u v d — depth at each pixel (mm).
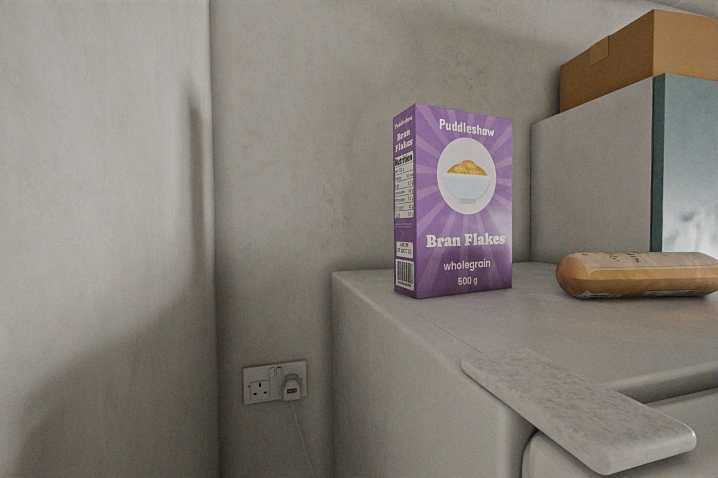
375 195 780
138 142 305
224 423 700
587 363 231
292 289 732
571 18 926
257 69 699
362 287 530
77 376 205
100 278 235
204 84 608
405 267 463
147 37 333
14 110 160
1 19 153
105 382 239
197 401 508
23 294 163
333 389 724
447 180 454
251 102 697
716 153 633
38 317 173
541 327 313
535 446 159
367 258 778
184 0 478
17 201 160
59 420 188
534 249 893
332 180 750
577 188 762
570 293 441
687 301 409
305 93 728
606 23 962
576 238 767
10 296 155
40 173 176
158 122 360
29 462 165
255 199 705
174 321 402
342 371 618
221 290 691
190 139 497
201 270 553
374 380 414
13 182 158
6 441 151
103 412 235
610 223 689
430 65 810
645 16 672
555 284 536
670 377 215
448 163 454
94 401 224
